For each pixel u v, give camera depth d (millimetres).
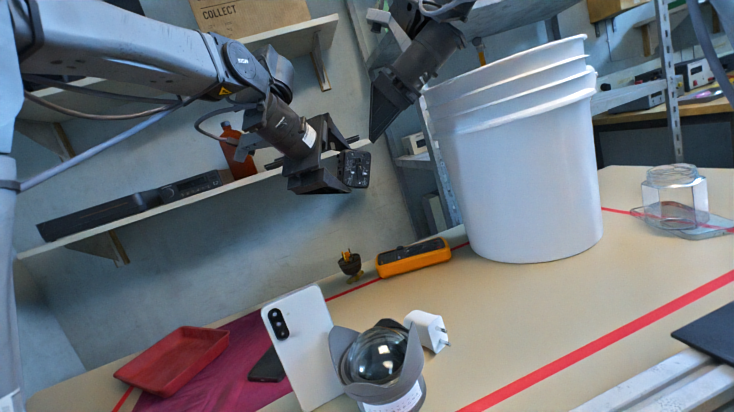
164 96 1136
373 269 772
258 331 654
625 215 640
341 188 527
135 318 1220
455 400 359
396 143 1344
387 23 472
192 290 1250
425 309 546
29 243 1111
